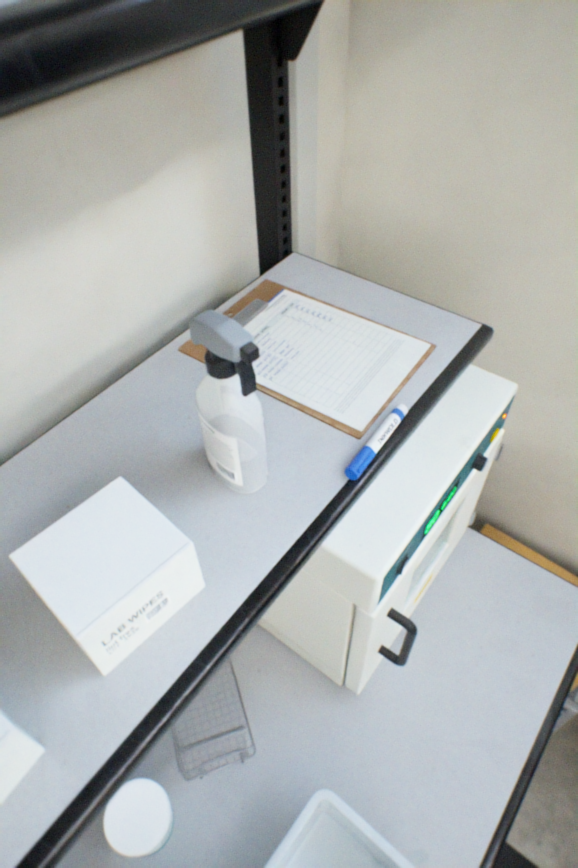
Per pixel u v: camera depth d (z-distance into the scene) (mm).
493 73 1010
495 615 1102
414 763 939
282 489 697
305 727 980
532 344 1293
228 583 616
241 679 1037
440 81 1073
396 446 744
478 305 1318
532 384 1358
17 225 760
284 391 805
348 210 1382
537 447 1466
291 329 897
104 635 516
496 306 1290
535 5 914
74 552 544
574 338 1221
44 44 214
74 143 773
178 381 831
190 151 939
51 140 746
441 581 1153
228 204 1069
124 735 519
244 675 1041
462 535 1222
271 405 793
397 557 708
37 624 592
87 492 703
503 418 906
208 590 611
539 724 973
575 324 1200
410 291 1414
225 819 896
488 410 854
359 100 1194
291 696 1015
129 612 527
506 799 902
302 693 1018
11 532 668
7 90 211
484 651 1057
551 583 1143
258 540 651
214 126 956
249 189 1097
